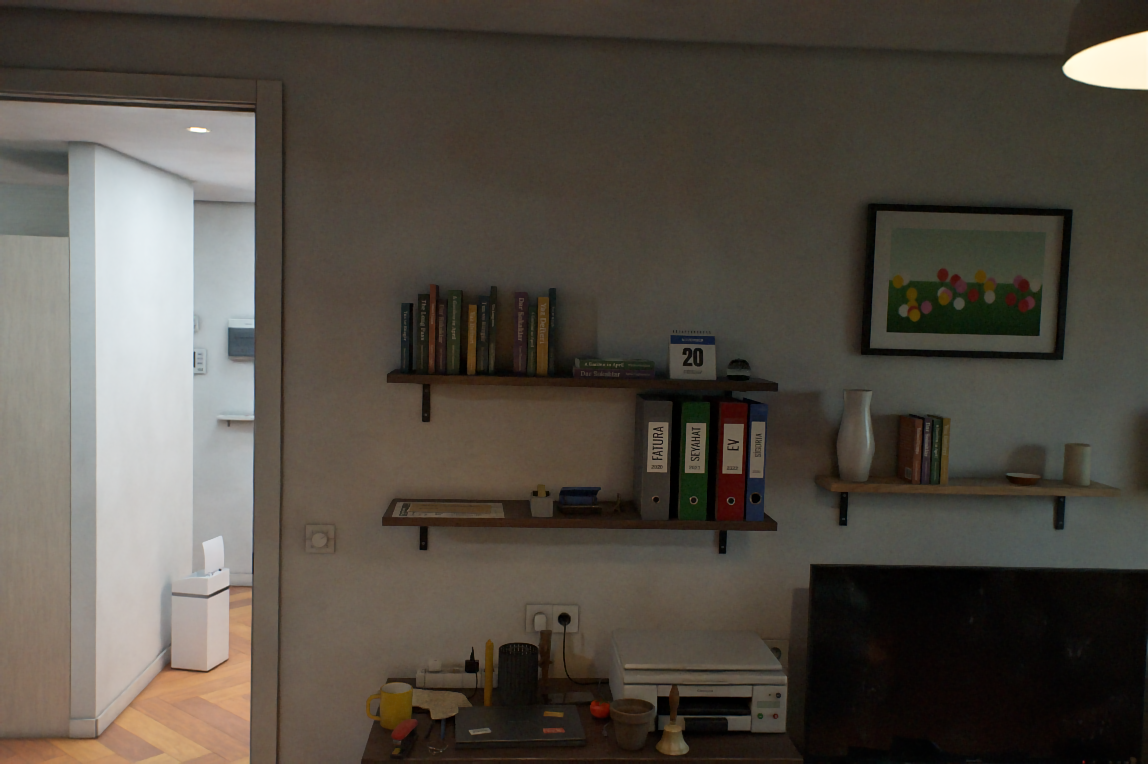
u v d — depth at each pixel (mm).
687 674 2688
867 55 3033
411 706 2695
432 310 2826
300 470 3008
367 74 2942
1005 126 3074
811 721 2936
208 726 4522
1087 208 3108
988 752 2977
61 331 4267
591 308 3031
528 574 3074
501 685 2859
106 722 4474
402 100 2954
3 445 4283
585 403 3049
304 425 2999
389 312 2993
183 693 4891
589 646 3101
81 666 4365
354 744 3075
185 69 2909
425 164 2970
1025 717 2977
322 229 2964
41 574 4330
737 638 2939
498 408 3033
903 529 3140
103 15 2885
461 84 2961
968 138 3070
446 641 3071
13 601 4330
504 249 3002
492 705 2850
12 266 4237
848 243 3068
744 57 3009
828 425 3102
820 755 2945
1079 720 2988
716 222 3038
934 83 3051
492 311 2845
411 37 2943
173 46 2903
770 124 3028
